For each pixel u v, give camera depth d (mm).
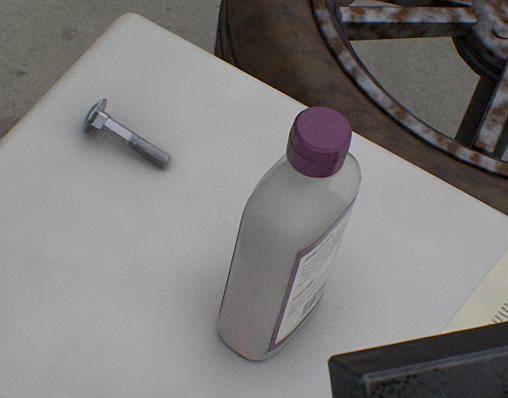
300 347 922
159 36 1063
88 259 939
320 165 768
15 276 923
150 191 978
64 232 949
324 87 1289
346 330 934
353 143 1028
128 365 897
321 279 884
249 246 816
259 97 1041
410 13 1388
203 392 893
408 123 1286
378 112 1293
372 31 1381
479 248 989
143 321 917
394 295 956
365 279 960
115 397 882
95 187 974
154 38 1061
